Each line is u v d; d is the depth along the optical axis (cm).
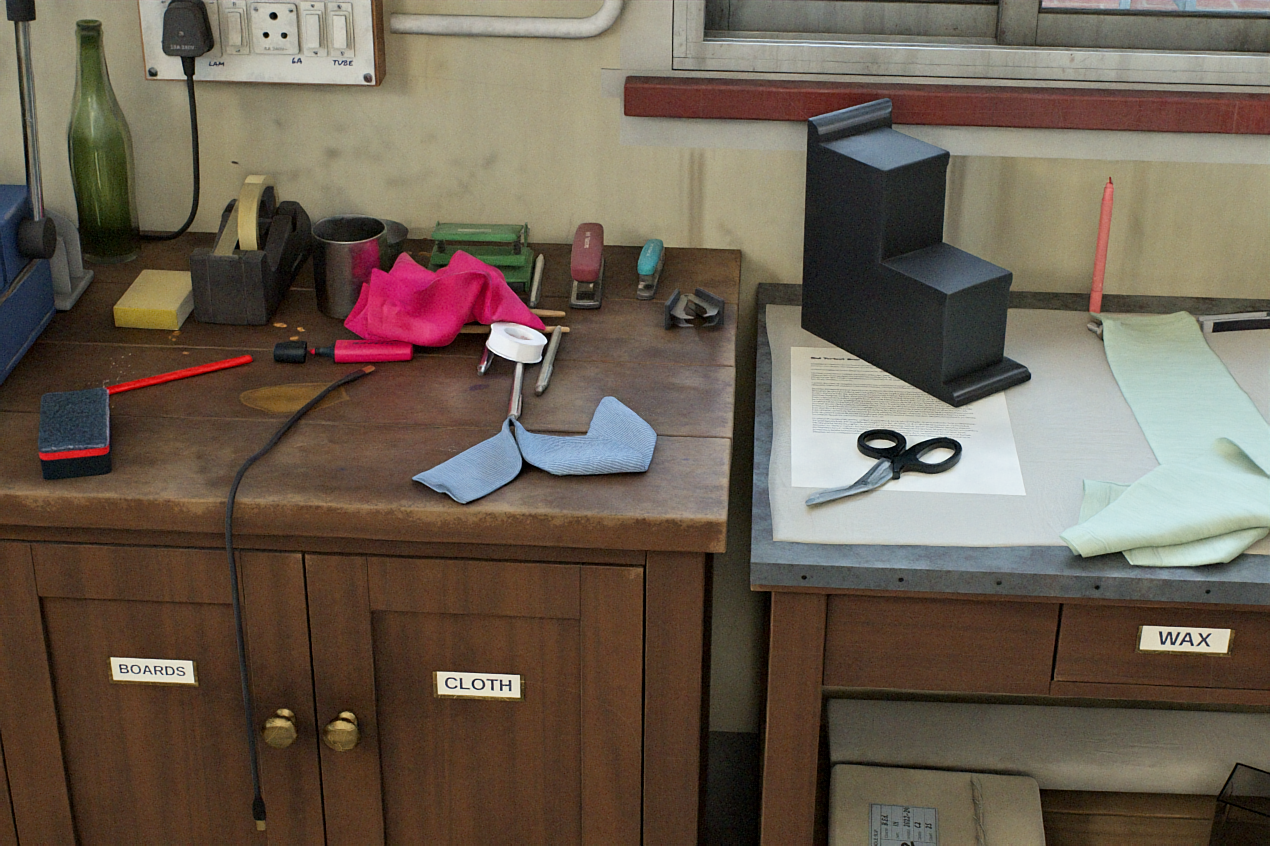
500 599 178.5
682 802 187.4
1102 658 178.6
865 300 204.1
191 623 182.7
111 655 184.9
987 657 179.5
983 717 236.4
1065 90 211.7
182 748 189.2
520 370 193.7
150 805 192.5
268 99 219.2
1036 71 212.0
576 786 188.3
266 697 184.9
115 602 182.2
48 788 191.4
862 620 178.6
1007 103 210.9
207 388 191.6
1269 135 213.7
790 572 172.4
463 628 181.1
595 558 176.1
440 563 177.2
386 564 177.6
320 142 221.1
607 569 176.3
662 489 175.0
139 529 174.7
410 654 182.7
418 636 181.8
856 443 191.2
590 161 220.1
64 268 206.0
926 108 211.7
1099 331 211.4
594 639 179.8
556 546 172.9
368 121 219.6
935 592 172.5
